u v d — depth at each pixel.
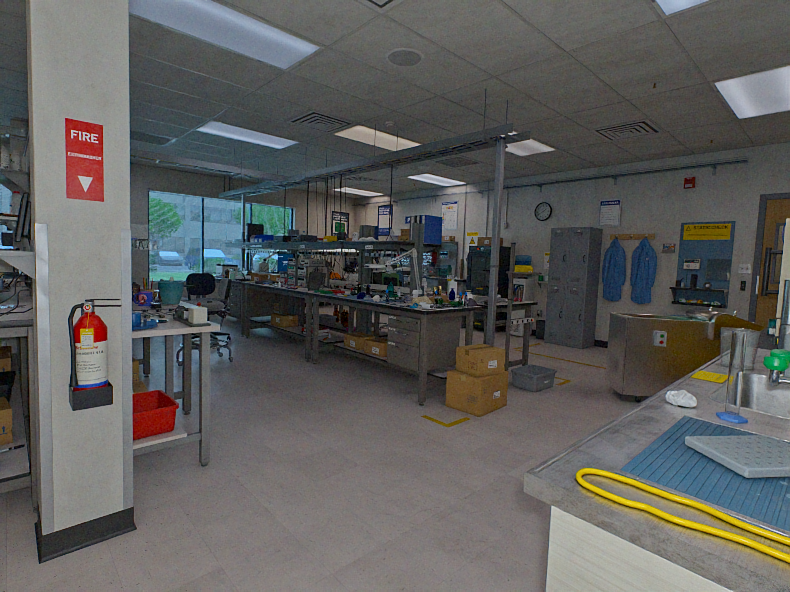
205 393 2.370
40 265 1.561
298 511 2.014
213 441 2.726
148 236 7.867
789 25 2.608
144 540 1.772
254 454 2.571
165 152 6.605
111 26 1.651
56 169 1.572
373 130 5.053
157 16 2.771
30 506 1.973
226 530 1.856
